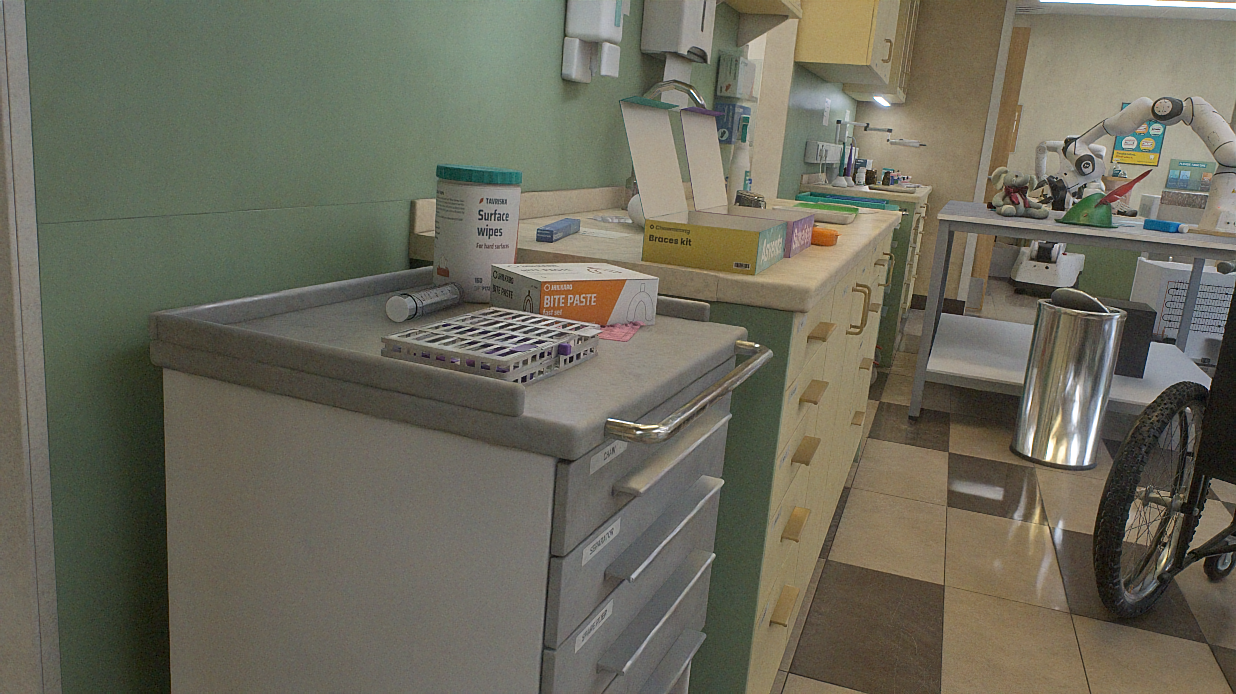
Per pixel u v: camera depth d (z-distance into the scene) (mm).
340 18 1186
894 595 2359
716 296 1273
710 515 1219
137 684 1034
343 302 1137
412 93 1365
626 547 923
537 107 1769
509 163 1694
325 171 1205
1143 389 3856
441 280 1207
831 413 2026
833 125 5773
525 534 783
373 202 1316
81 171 870
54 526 901
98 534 952
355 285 1159
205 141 1006
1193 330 5699
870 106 6777
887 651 2088
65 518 912
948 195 6710
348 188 1256
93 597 959
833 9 4097
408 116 1365
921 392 3925
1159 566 2446
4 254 820
